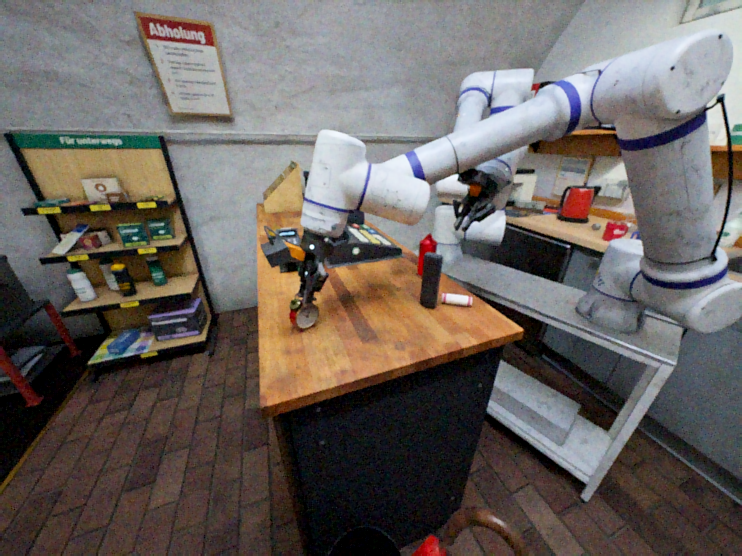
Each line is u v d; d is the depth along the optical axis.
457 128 1.081
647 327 0.965
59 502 1.134
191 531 1.053
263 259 1.068
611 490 1.188
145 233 1.623
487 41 1.881
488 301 2.211
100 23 1.280
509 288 1.219
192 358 1.895
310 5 1.446
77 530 1.053
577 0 1.802
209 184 1.950
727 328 1.065
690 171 0.564
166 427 1.435
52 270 1.859
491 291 1.194
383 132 2.141
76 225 1.593
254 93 1.690
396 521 0.895
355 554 0.751
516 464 1.285
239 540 1.035
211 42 1.419
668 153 0.556
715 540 1.040
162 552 0.998
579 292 1.191
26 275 1.825
